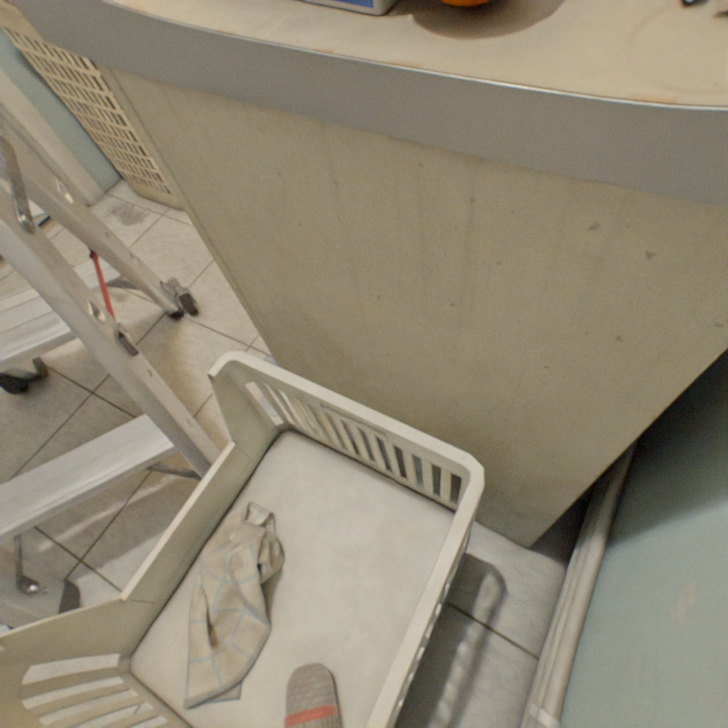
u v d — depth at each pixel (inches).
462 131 9.53
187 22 11.07
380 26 9.95
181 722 23.98
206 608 25.10
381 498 28.48
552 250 11.47
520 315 14.03
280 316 23.58
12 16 46.62
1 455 46.40
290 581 26.77
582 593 25.38
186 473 34.80
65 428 47.05
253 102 11.84
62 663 36.49
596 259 11.05
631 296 11.42
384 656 24.39
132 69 13.26
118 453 31.90
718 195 8.17
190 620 24.76
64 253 60.66
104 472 31.30
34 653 20.06
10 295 41.07
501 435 21.67
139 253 58.98
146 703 23.87
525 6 9.53
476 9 9.76
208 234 20.23
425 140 10.14
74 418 47.53
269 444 31.03
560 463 20.91
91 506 42.46
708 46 7.98
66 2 12.70
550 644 27.72
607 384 14.65
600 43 8.54
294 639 25.29
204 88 12.35
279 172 14.37
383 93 9.75
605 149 8.42
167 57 12.17
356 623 25.30
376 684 23.84
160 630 26.39
